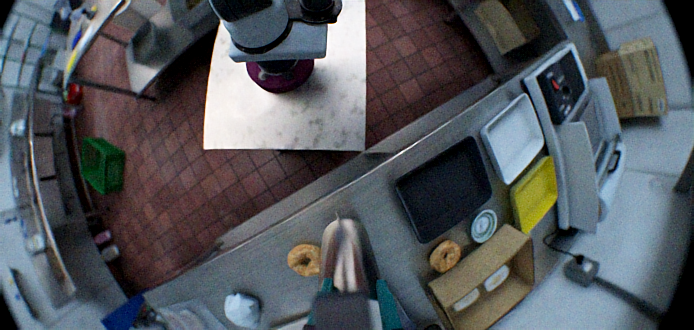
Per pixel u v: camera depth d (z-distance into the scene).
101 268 1.085
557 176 0.461
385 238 0.477
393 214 0.474
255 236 0.468
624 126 0.418
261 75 0.432
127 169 1.286
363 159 1.127
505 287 0.472
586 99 0.404
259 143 0.500
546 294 0.373
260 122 0.496
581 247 0.375
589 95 0.399
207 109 0.487
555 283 0.375
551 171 0.459
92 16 0.349
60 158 0.937
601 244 0.293
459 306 0.484
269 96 0.493
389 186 0.469
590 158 0.314
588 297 0.215
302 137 0.503
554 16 0.471
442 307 0.397
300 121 0.501
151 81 1.043
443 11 1.317
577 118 0.392
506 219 0.493
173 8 0.876
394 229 0.477
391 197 0.471
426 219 0.475
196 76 1.275
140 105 1.257
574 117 0.411
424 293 0.496
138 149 1.283
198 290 0.469
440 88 1.359
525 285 0.417
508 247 0.399
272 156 1.343
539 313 0.338
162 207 1.327
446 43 1.337
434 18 1.319
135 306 1.051
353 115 0.505
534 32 0.898
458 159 0.468
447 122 0.467
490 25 1.030
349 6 0.484
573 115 0.425
